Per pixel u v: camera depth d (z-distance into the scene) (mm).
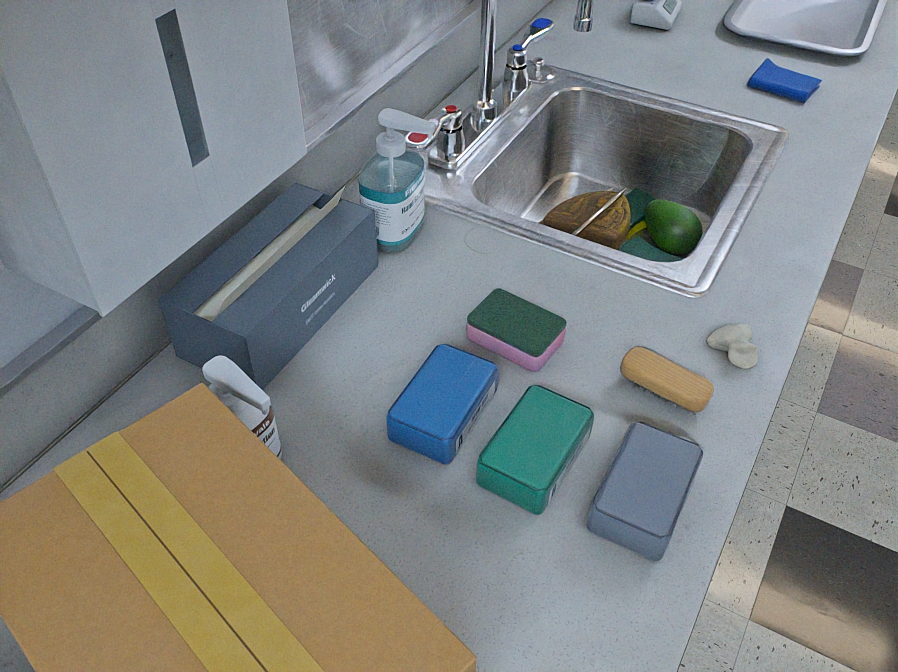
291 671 486
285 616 510
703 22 1491
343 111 1075
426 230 1067
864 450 1948
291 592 521
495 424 845
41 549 541
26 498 567
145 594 519
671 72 1363
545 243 1045
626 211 1212
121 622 506
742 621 1650
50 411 804
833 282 2361
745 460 817
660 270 1012
